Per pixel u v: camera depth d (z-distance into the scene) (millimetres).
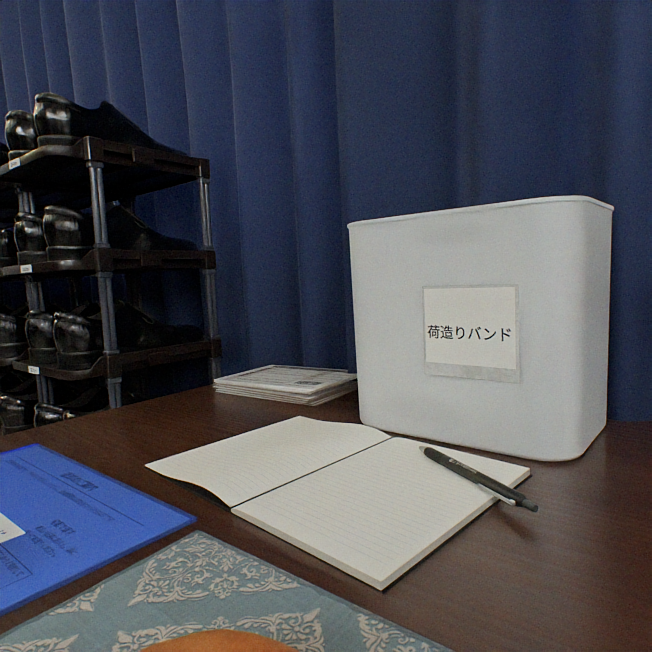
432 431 540
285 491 419
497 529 355
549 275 447
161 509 405
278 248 977
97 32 1305
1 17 1584
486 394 495
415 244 527
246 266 975
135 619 275
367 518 366
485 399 496
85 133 856
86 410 1005
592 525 354
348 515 372
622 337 576
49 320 946
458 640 250
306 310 887
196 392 838
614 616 262
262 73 944
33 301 1029
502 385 484
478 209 477
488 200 659
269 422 644
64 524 387
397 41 748
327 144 862
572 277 447
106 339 854
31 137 909
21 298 1782
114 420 687
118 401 872
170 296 1181
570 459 469
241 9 928
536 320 456
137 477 481
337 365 898
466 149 702
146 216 1266
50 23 1402
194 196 1082
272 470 459
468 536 347
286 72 945
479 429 504
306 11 838
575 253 446
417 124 761
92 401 1019
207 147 1056
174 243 996
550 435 464
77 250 852
